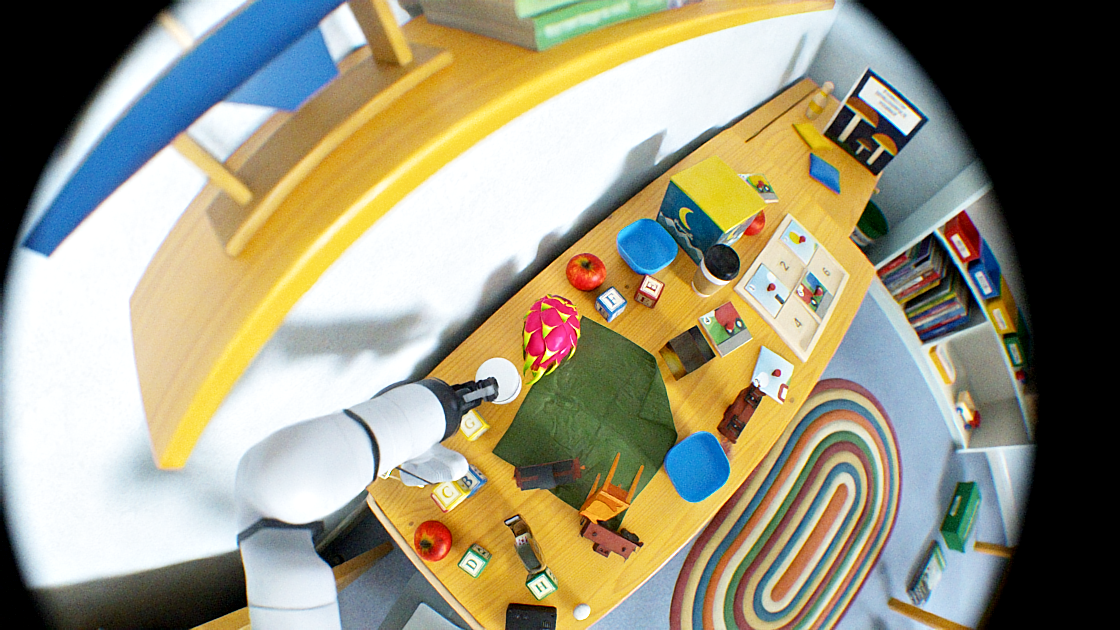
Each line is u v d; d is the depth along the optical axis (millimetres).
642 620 964
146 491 273
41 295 78
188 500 356
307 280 132
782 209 571
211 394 128
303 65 95
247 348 130
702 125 597
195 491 360
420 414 332
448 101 125
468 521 571
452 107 124
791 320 536
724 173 462
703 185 463
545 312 509
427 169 132
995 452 648
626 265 598
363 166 124
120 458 216
